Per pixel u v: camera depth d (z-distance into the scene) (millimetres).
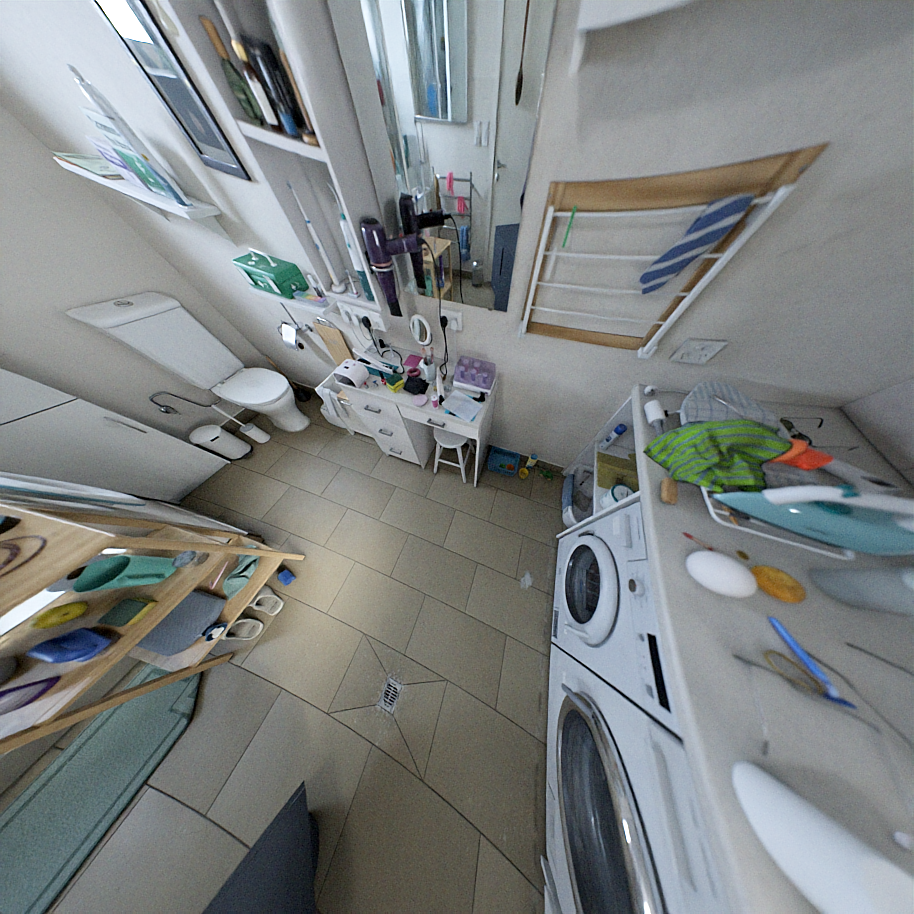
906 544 544
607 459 1273
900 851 459
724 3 515
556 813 922
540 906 931
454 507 1649
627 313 835
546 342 1007
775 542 669
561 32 558
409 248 780
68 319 1395
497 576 1409
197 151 1001
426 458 1820
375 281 914
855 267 679
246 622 1306
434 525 1579
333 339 1486
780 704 516
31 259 1322
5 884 1041
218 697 1185
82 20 918
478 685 1161
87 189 1393
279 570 1444
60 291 1372
